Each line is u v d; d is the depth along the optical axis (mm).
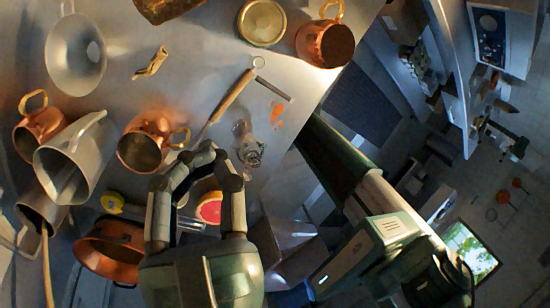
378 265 326
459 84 626
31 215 154
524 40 242
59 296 267
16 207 114
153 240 81
